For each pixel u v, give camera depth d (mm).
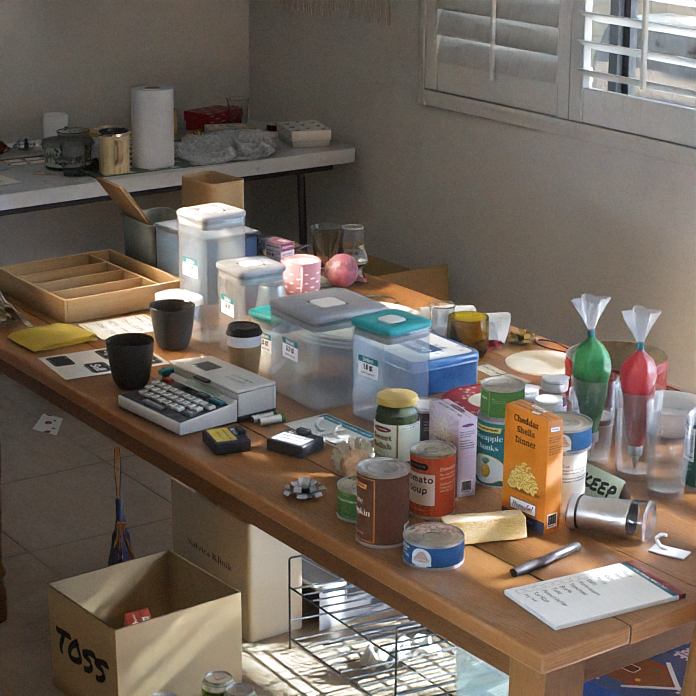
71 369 3285
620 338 4728
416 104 5281
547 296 4945
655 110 4418
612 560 2472
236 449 2872
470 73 4991
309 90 5732
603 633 2252
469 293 5232
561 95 4690
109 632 3399
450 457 2593
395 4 5278
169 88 5114
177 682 3509
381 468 2514
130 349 3138
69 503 4622
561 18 4634
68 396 3199
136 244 3916
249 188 6135
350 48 5506
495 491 2722
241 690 3394
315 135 5462
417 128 5298
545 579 2411
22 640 3851
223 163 5215
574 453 2595
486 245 5127
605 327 4770
